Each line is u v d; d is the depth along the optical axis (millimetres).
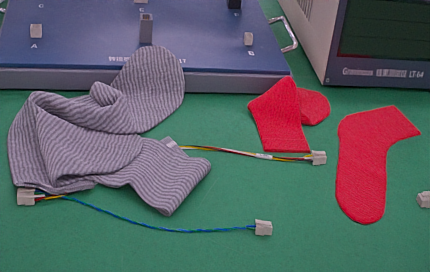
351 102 884
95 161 675
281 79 837
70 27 854
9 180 647
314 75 930
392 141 813
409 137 832
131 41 848
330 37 859
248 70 837
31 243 583
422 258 649
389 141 812
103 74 789
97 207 633
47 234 596
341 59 877
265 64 854
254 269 602
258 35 922
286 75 852
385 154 787
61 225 608
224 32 912
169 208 632
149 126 754
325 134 808
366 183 732
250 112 822
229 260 607
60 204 631
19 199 617
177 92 808
